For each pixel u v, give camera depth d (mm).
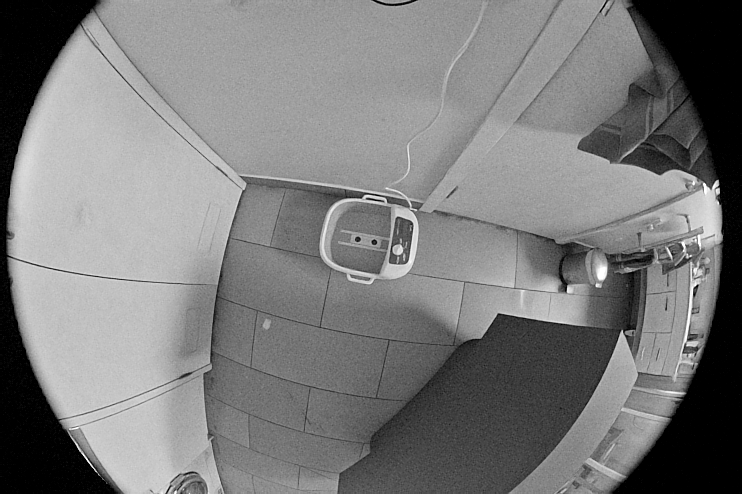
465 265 934
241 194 994
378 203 850
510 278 921
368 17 215
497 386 443
